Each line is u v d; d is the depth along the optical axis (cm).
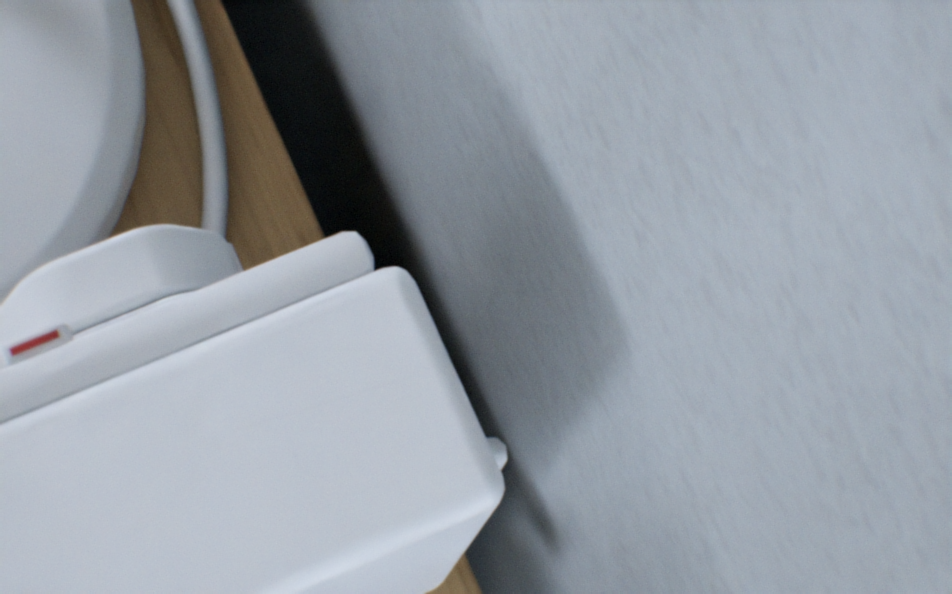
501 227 33.9
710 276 23.4
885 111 16.8
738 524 26.6
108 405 26.9
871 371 19.5
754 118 19.9
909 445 19.3
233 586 26.4
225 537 26.6
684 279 24.5
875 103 16.9
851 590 23.0
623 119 24.3
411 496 27.0
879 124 17.0
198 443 26.9
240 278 28.2
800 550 24.3
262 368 27.3
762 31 18.7
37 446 26.7
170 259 31.4
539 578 45.2
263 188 41.4
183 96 41.9
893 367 18.9
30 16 40.0
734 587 28.2
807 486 23.0
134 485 26.7
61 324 28.0
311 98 50.1
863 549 21.9
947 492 18.8
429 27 33.1
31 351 27.8
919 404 18.6
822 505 22.7
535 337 34.8
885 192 17.4
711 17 19.9
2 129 39.2
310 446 27.1
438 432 27.3
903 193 17.1
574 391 33.4
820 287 20.0
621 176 25.4
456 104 33.4
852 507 21.7
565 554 40.6
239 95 42.0
